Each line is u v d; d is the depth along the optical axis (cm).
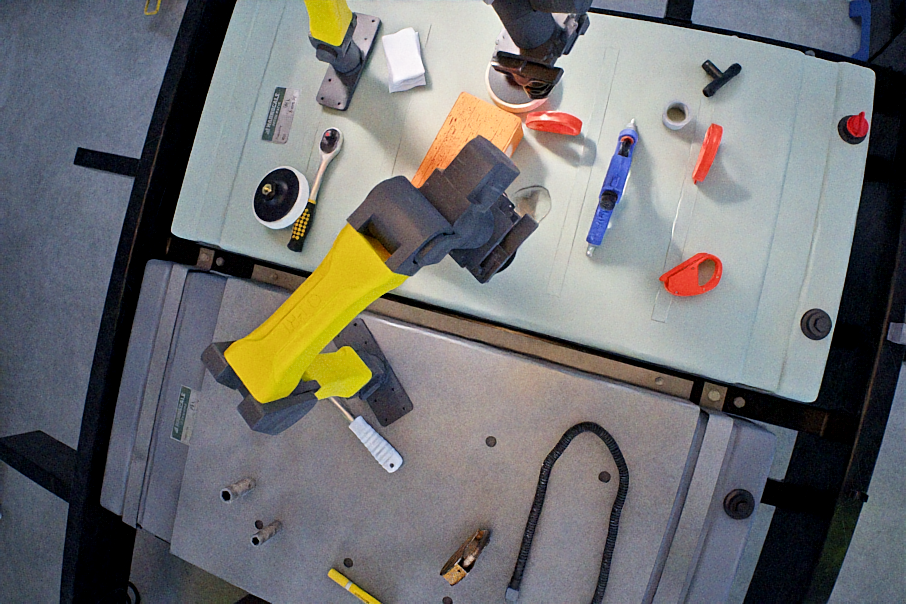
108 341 105.2
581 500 82.9
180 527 100.6
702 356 80.5
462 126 85.1
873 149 84.7
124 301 106.0
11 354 189.6
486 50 91.7
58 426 181.1
